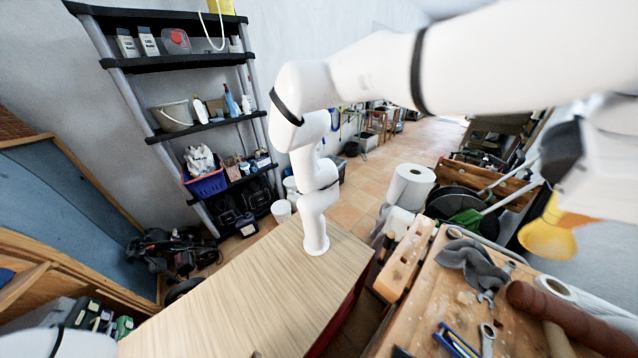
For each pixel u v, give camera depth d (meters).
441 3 2.874
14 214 0.494
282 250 0.663
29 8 0.617
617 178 0.088
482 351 0.254
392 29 2.808
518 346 0.252
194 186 1.066
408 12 2.903
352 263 0.591
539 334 0.261
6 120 0.594
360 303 0.977
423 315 0.330
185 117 0.950
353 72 0.188
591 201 0.105
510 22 0.065
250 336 0.413
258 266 0.606
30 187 0.568
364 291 1.038
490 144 2.093
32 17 0.626
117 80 0.686
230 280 0.561
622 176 0.087
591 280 0.403
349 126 2.925
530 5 0.058
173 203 1.407
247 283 0.550
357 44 0.183
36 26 0.638
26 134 0.635
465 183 1.079
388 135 3.737
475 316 0.308
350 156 2.864
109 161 1.002
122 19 0.667
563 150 0.119
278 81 0.228
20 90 0.663
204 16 0.824
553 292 0.302
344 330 0.860
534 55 0.065
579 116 0.117
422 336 0.296
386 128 3.135
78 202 0.777
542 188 0.774
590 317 0.235
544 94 0.072
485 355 0.247
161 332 0.411
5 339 0.163
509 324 0.282
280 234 0.737
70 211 0.692
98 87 0.848
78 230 0.690
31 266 0.471
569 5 0.052
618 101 0.087
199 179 1.060
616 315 0.268
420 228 0.544
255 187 1.572
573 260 0.470
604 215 0.106
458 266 0.385
